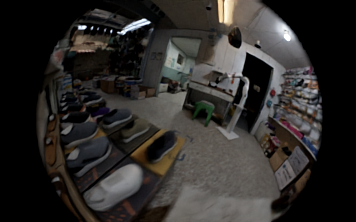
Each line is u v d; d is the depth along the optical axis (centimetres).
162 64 226.2
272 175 66.4
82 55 236.1
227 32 119.0
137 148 45.8
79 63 249.1
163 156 44.5
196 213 17.6
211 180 68.7
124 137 41.7
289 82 80.6
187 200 22.5
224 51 155.8
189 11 81.3
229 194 53.3
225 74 147.6
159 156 38.4
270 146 112.2
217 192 56.3
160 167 37.8
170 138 47.6
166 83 354.3
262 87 420.0
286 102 101.1
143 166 37.0
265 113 161.8
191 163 85.3
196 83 186.1
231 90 174.8
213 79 194.0
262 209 11.4
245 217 11.7
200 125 170.0
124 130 41.1
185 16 101.8
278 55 71.9
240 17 50.3
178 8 74.9
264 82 353.0
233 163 93.1
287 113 95.5
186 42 273.1
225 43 145.1
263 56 112.9
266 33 45.8
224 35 135.3
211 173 76.6
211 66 183.8
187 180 66.1
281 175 49.3
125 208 15.3
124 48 216.7
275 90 128.6
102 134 42.0
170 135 50.0
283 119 99.1
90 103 66.6
